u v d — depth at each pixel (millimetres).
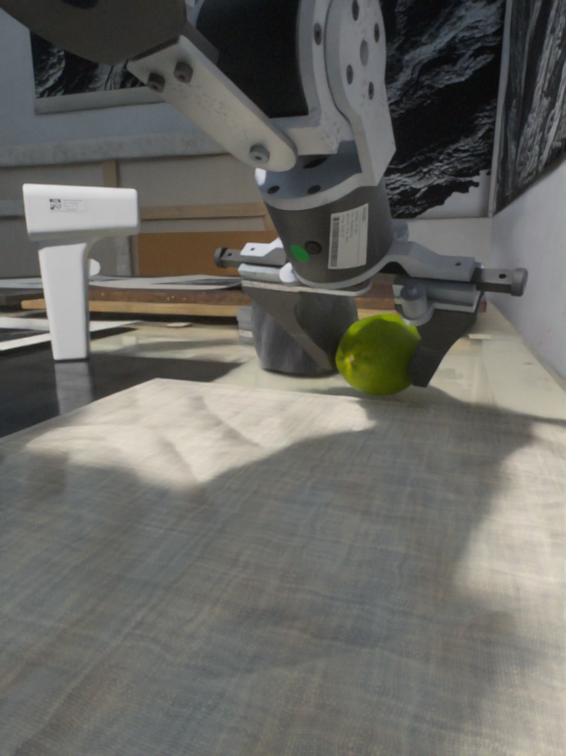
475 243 1641
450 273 242
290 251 247
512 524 182
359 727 104
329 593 146
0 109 2045
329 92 175
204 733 103
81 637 129
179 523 184
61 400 344
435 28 1534
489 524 182
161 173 1877
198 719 106
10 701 111
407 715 107
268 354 430
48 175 2021
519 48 1173
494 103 1534
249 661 121
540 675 117
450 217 1639
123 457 244
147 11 135
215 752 99
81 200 441
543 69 805
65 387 378
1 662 121
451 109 1571
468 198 1612
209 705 109
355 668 119
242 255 302
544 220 731
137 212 459
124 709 109
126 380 399
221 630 131
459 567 157
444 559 162
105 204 448
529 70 963
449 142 1593
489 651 124
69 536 176
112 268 1978
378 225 234
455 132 1582
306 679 116
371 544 170
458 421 296
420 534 176
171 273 1901
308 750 99
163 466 233
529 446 257
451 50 1535
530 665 120
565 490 209
